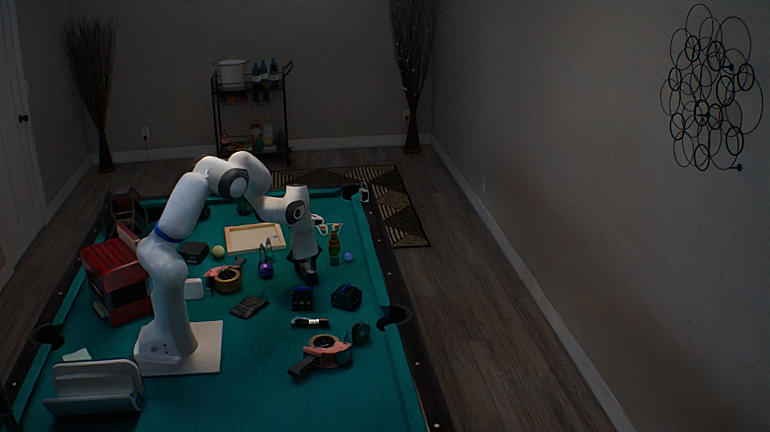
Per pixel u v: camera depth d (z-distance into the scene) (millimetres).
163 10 5566
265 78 5710
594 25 2793
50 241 4530
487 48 4444
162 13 5576
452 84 5521
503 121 4237
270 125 6020
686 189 2190
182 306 2035
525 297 3864
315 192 3295
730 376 1951
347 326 2278
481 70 4636
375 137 6396
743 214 1865
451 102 5606
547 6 3309
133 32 5603
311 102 6164
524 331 3538
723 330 1995
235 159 2076
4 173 4054
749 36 1681
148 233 2953
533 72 3618
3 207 4003
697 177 2114
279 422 1820
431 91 6291
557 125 3345
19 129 4314
